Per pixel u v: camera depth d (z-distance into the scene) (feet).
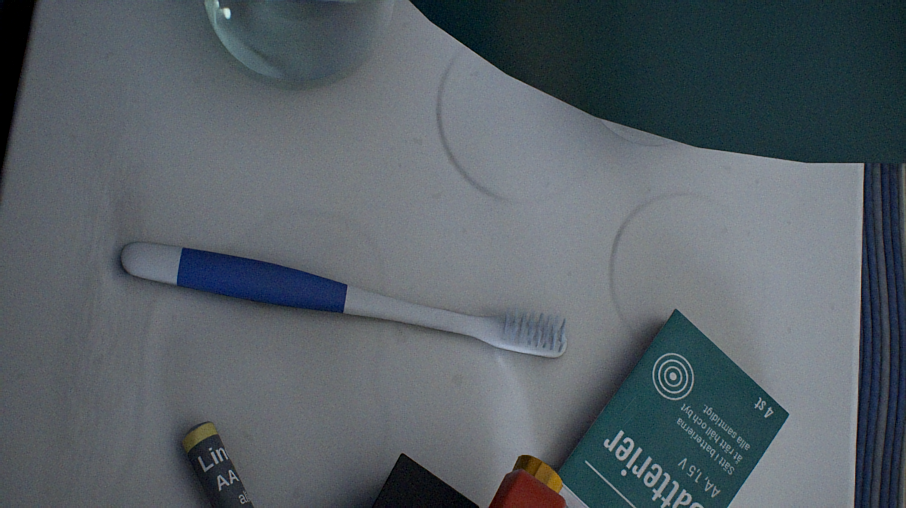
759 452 2.404
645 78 0.499
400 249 2.494
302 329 2.442
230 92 2.537
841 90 0.469
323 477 2.383
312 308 2.430
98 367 2.393
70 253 2.437
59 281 2.423
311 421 2.404
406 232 2.502
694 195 2.570
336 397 2.419
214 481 2.314
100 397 2.381
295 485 2.375
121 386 2.389
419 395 2.433
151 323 2.420
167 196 2.478
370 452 2.401
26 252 2.430
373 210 2.507
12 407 2.363
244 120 2.526
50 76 2.513
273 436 2.392
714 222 2.561
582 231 2.533
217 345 2.422
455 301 2.480
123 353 2.403
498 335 2.450
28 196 2.455
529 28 0.516
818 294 2.545
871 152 0.483
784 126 0.487
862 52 0.456
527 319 2.484
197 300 2.438
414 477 2.272
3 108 2.770
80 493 2.338
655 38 0.483
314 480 2.380
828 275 2.556
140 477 2.354
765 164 2.598
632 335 2.494
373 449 2.402
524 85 2.592
